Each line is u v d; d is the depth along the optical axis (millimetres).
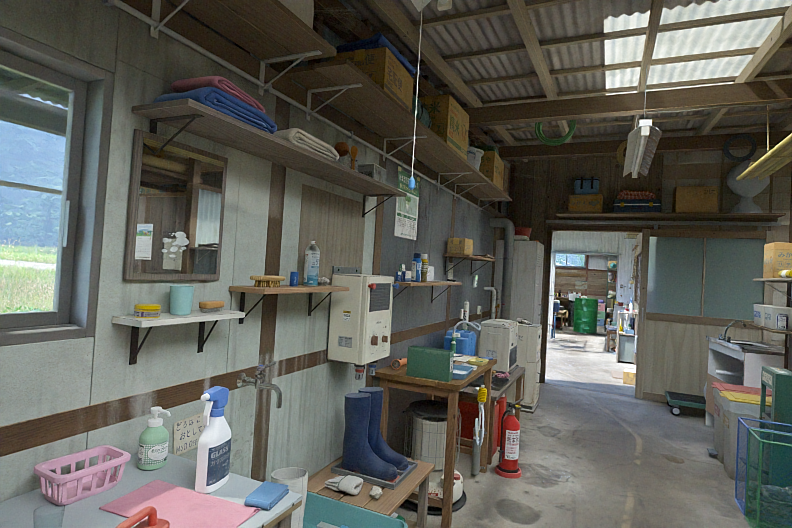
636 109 3348
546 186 6156
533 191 6227
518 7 2220
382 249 2745
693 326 5336
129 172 1292
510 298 5001
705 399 5013
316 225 2116
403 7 2525
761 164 3352
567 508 2794
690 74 3339
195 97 1239
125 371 1307
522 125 4900
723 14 2457
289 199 1936
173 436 1463
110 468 1117
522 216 6267
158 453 1245
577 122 4694
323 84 1938
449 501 2488
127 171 1286
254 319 1775
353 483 1980
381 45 2082
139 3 1295
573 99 3531
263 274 1810
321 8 2110
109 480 1163
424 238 3355
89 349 1213
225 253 1627
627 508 2837
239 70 1617
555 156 5123
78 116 1229
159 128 1371
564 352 8715
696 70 3228
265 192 1800
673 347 5408
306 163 1806
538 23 2647
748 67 2980
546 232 6127
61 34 1119
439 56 3031
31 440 1097
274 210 1848
